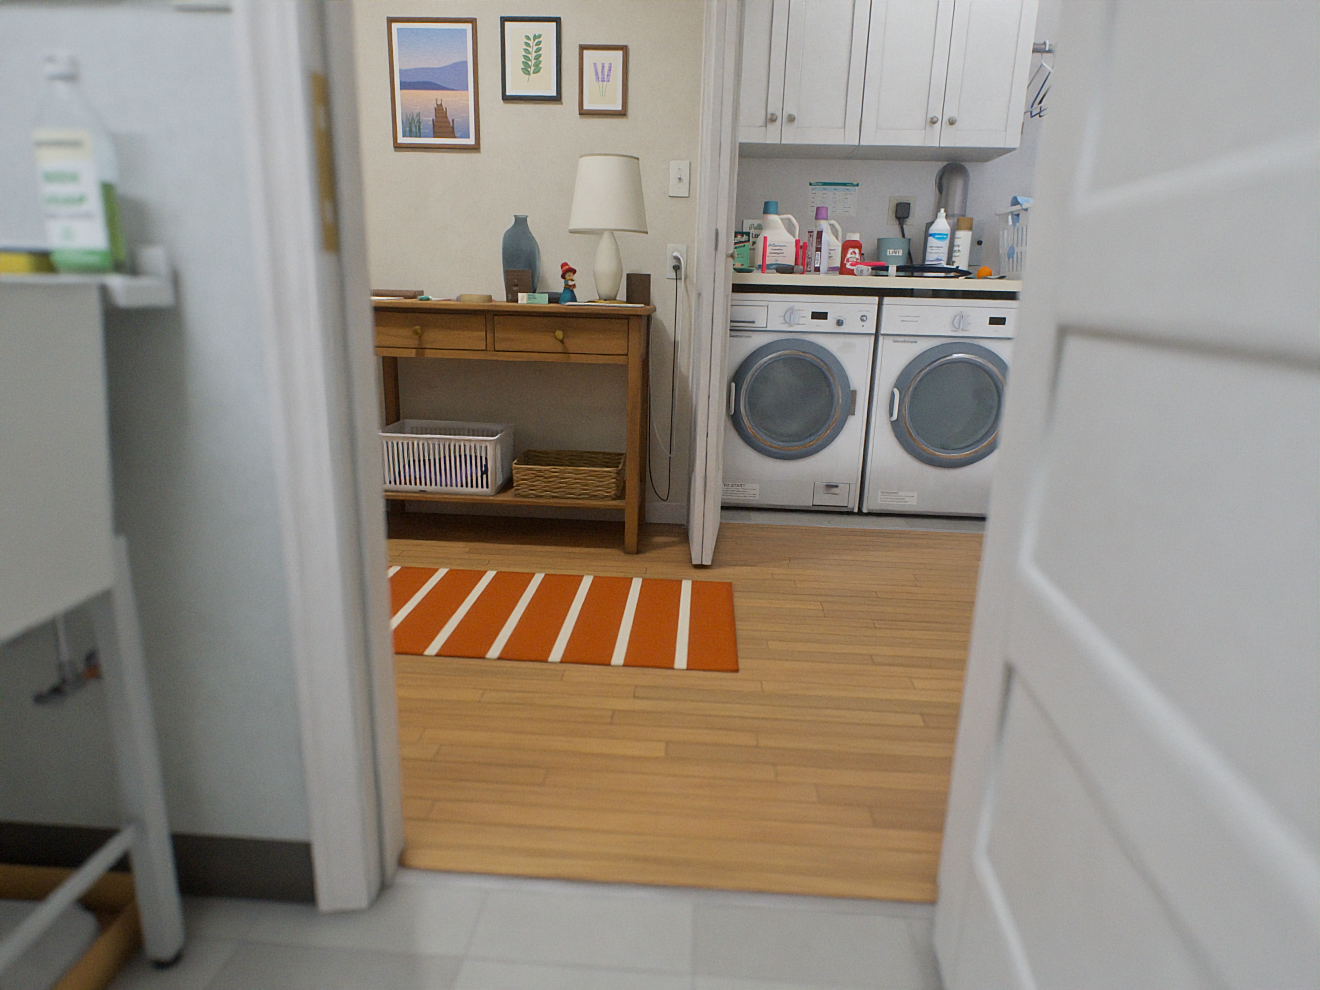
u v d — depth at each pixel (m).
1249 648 0.475
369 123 2.820
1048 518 0.814
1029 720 0.832
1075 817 0.705
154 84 0.910
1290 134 0.467
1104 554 0.679
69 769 1.152
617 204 2.569
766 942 1.134
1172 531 0.571
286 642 1.079
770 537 2.977
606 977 1.069
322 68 0.923
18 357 0.752
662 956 1.105
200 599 1.070
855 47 3.143
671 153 2.783
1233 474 0.502
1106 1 0.728
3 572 0.759
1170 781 0.533
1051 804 0.760
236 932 1.125
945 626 2.226
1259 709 0.462
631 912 1.181
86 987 0.997
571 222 2.645
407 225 2.900
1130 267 0.640
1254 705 0.467
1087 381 0.737
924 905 1.207
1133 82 0.679
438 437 2.713
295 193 0.922
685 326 2.929
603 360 2.594
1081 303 0.736
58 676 1.114
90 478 0.857
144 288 0.902
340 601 1.050
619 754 1.577
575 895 1.211
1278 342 0.452
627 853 1.304
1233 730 0.486
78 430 0.834
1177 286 0.564
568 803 1.424
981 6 3.088
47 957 1.001
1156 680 0.580
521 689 1.817
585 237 2.872
